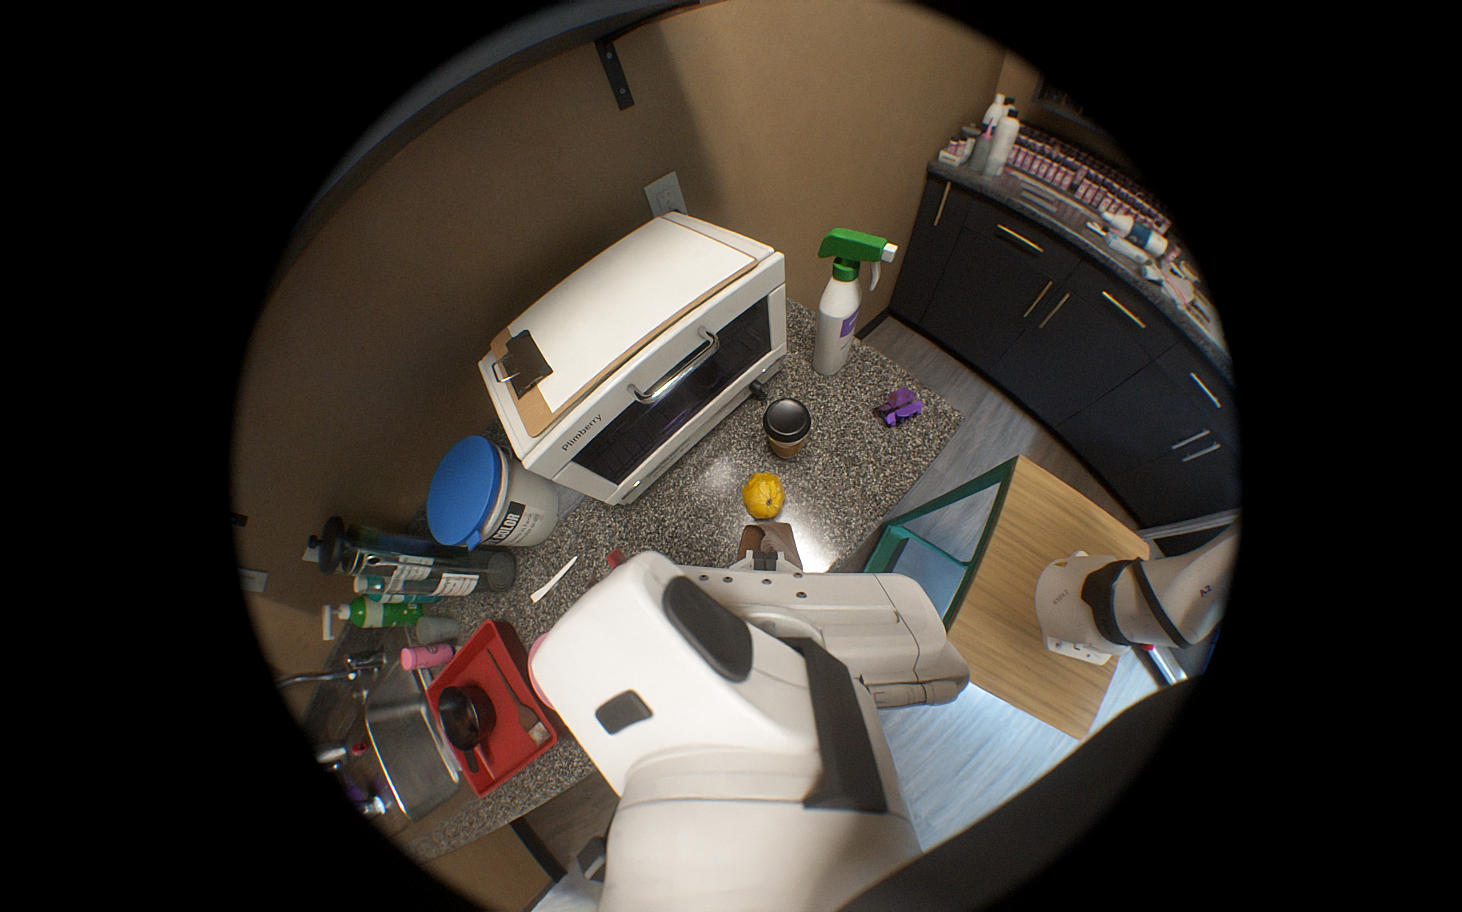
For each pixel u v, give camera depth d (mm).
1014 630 361
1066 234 589
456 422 449
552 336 318
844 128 499
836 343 440
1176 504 703
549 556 503
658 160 370
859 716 68
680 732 62
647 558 79
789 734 57
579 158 301
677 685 63
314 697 387
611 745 69
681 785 51
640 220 437
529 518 448
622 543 488
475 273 323
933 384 1439
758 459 495
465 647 421
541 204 318
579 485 348
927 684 108
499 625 441
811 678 73
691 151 387
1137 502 896
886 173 704
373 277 222
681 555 466
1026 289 862
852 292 363
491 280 346
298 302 160
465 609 498
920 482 1299
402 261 239
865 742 60
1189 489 624
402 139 113
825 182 611
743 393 499
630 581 69
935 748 918
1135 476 857
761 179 510
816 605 153
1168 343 502
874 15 263
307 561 310
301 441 239
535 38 84
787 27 255
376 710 481
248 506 186
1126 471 891
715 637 74
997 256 866
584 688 71
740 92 335
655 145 347
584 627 71
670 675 63
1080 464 1152
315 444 260
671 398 471
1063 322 818
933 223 970
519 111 206
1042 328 911
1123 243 487
